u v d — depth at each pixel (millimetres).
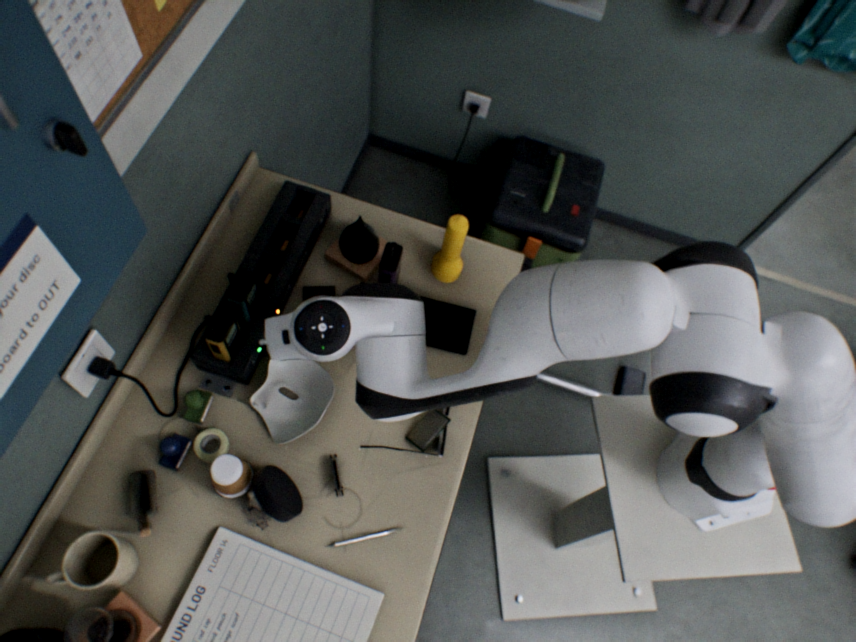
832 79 1618
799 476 789
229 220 1272
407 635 979
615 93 1853
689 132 1893
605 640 1712
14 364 634
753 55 1626
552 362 692
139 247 997
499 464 1879
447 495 1082
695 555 1101
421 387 775
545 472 1885
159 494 1027
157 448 1058
